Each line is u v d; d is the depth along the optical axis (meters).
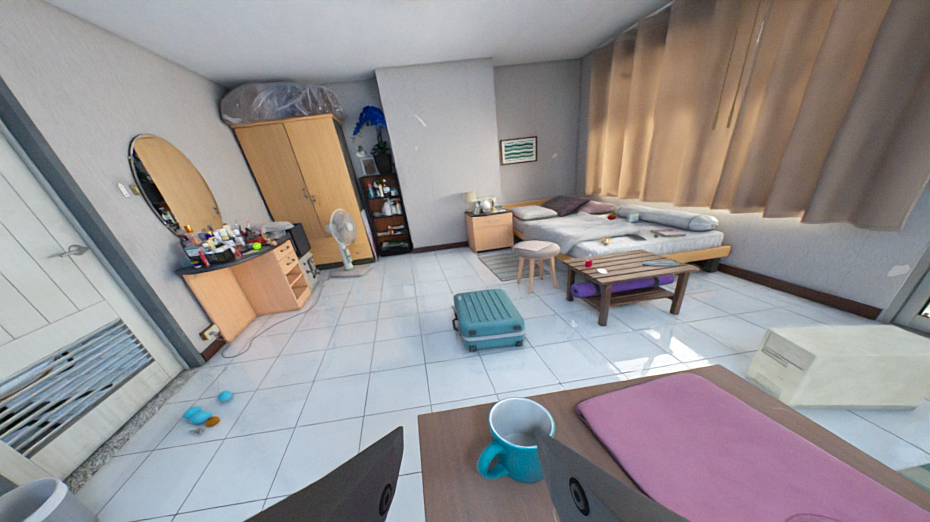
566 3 1.954
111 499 1.040
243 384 1.577
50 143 1.245
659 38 2.175
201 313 1.883
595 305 1.713
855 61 1.301
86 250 1.323
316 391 1.458
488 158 3.237
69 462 1.153
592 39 2.661
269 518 0.056
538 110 3.359
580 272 1.798
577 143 3.575
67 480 1.130
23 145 1.192
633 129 2.499
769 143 1.638
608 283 1.550
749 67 1.676
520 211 3.222
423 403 1.303
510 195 3.779
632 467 0.355
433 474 0.388
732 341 1.451
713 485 0.330
